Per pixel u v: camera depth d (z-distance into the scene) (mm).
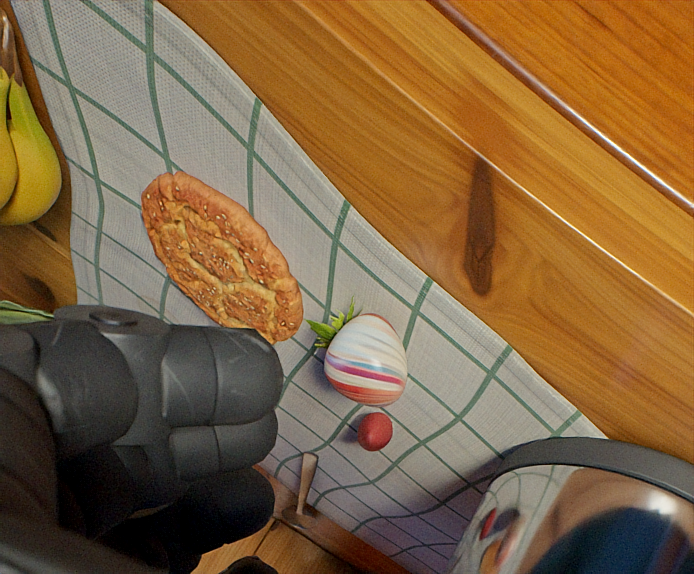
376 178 250
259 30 228
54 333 91
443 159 230
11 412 69
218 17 232
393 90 219
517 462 333
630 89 257
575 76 252
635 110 257
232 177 290
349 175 256
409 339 319
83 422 93
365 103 228
